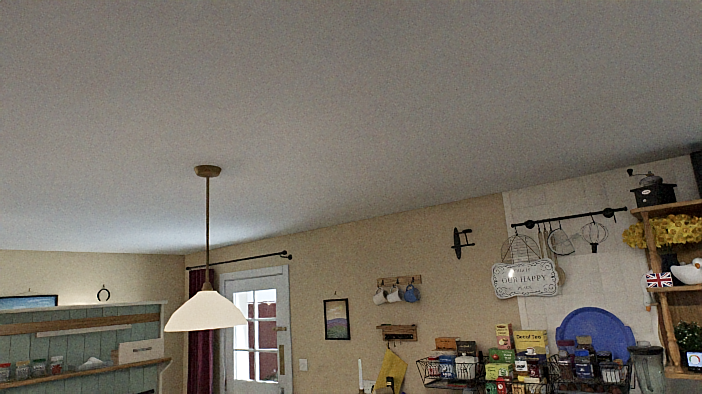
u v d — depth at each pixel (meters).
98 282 4.064
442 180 2.303
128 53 0.969
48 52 0.945
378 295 3.036
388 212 3.113
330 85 1.181
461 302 2.761
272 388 3.704
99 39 0.912
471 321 2.705
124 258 4.287
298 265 3.696
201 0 0.817
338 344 3.323
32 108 1.193
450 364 2.525
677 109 1.532
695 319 2.028
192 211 2.629
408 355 2.944
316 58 1.043
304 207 2.741
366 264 3.258
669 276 1.871
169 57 0.996
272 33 0.933
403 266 3.058
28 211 2.345
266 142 1.572
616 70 1.210
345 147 1.684
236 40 0.949
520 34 1.002
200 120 1.346
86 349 2.753
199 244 4.064
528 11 0.919
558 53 1.098
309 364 3.477
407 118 1.444
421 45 1.019
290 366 3.580
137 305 3.047
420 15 0.907
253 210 2.723
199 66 1.042
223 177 1.969
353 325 3.259
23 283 3.619
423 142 1.689
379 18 0.908
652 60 1.168
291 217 3.045
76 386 2.674
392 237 3.146
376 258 3.209
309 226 3.481
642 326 2.158
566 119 1.553
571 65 1.164
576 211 2.410
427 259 2.949
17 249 3.607
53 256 3.823
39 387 2.531
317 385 3.398
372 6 0.868
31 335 2.548
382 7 0.874
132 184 1.978
